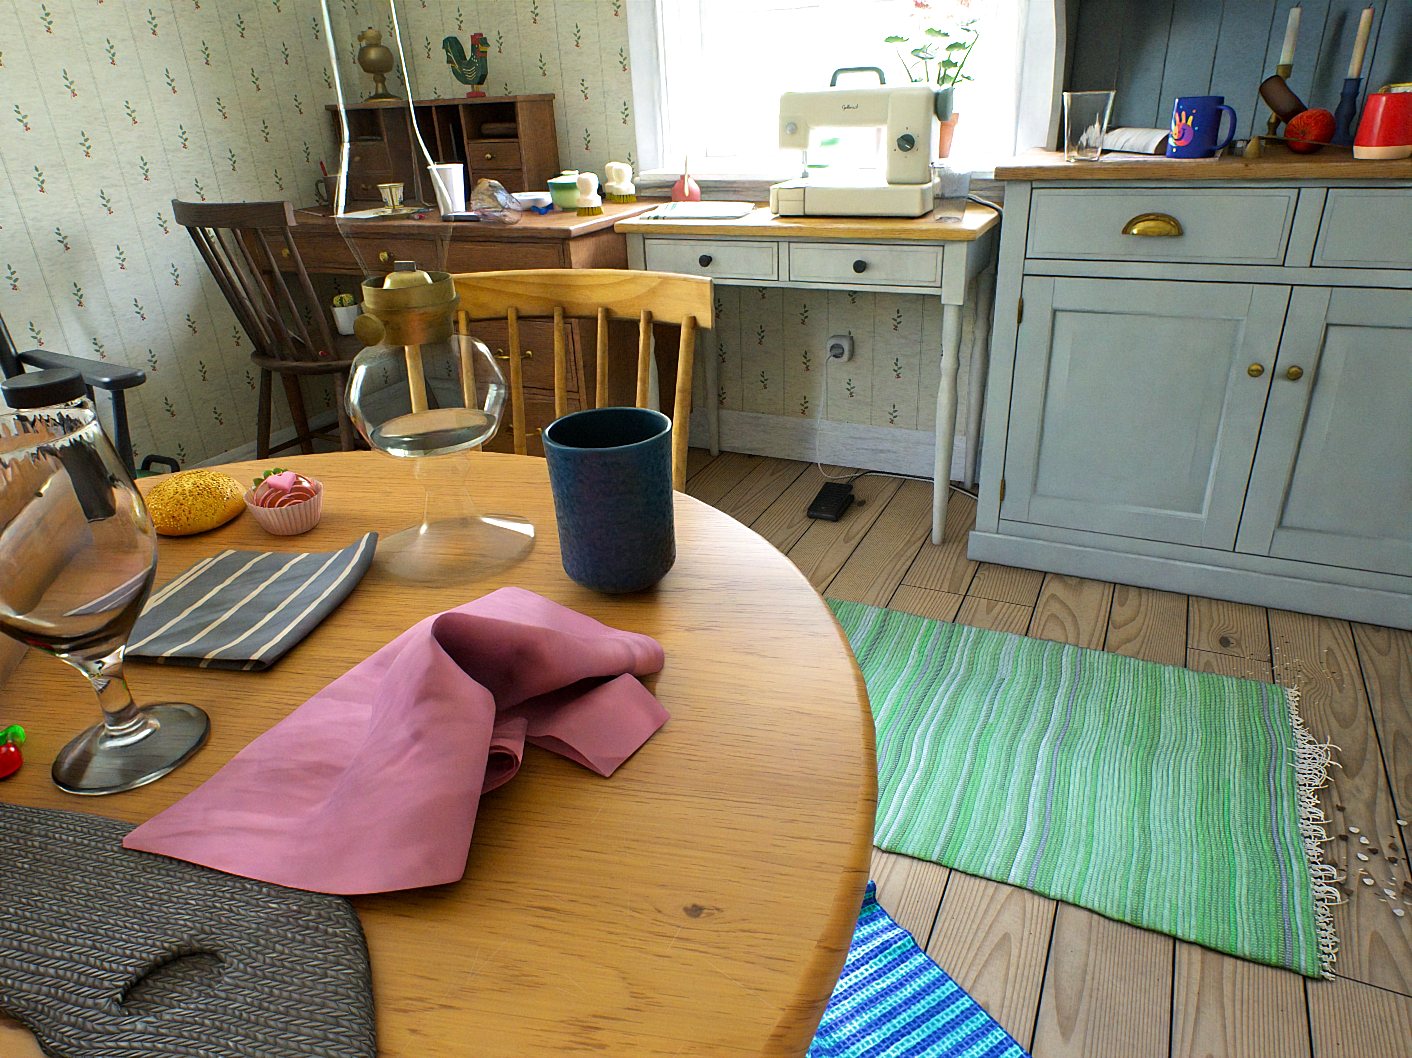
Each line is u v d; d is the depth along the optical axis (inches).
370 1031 12.46
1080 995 45.00
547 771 17.33
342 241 96.43
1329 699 64.71
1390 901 49.14
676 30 98.56
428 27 108.31
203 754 18.26
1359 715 63.01
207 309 101.83
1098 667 69.04
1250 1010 43.86
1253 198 65.04
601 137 104.50
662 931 13.93
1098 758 60.00
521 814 16.33
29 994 13.13
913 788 58.25
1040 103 83.94
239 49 100.62
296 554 25.93
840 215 83.12
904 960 47.12
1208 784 57.37
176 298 98.47
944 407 82.29
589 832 15.85
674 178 97.50
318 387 116.94
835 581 83.04
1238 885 50.28
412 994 13.15
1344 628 72.59
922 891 51.19
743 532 26.14
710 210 89.82
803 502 98.87
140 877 14.92
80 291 89.69
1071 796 56.97
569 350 89.57
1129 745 61.00
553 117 105.00
